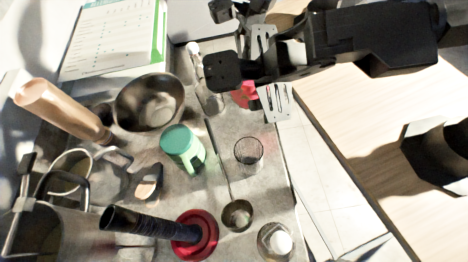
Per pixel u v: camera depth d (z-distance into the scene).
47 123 0.595
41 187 0.309
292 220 0.468
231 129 0.596
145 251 0.475
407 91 0.633
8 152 0.468
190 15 1.825
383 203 0.503
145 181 0.516
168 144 0.472
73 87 0.717
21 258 0.324
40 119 0.555
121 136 0.634
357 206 1.272
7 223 0.299
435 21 0.193
